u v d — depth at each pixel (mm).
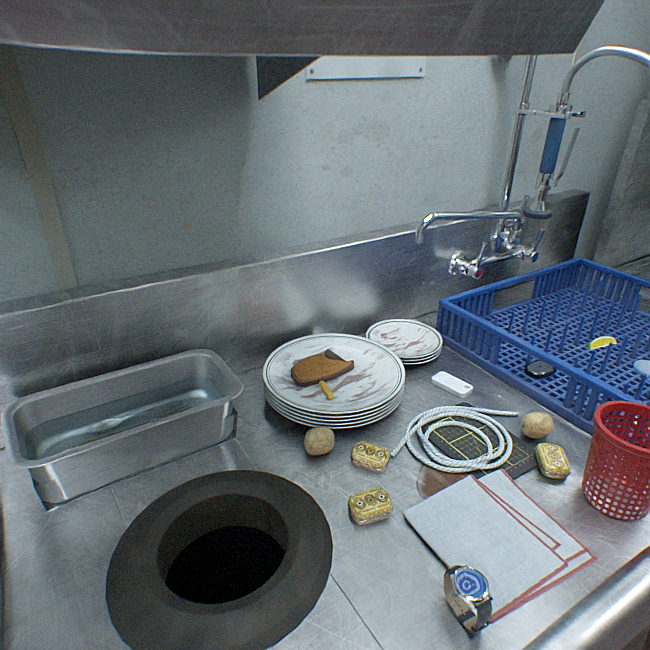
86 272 868
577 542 717
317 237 1097
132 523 720
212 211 945
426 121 1132
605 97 1438
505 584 655
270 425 913
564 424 939
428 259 1223
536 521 744
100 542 701
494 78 1190
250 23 309
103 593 640
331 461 839
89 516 737
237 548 1086
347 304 1138
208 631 583
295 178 1011
